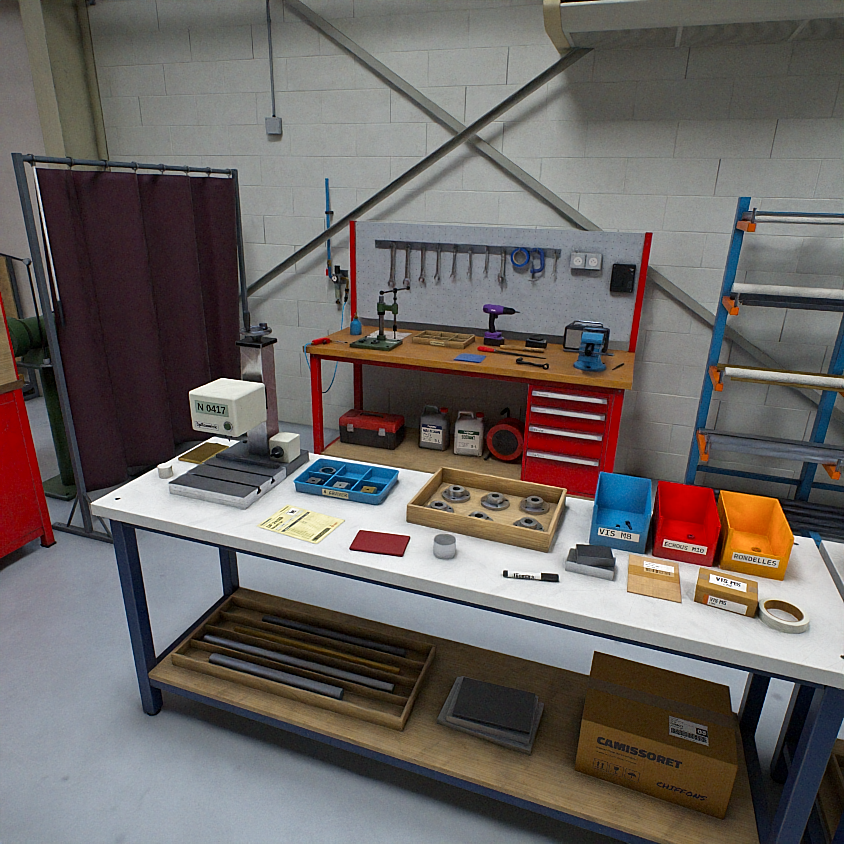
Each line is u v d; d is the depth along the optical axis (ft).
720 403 12.632
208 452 7.309
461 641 8.495
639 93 11.335
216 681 6.830
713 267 11.865
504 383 14.039
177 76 14.243
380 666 6.989
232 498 6.105
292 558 5.484
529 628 8.784
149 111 14.775
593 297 12.119
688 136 11.300
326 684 6.643
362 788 6.362
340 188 13.827
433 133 12.773
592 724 5.614
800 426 12.270
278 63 13.365
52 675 7.730
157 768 6.526
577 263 11.835
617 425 10.608
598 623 4.664
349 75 12.952
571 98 11.727
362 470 6.877
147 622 6.807
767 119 10.829
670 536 5.780
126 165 10.415
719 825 5.389
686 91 11.085
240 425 6.143
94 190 10.116
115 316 10.863
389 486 6.500
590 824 5.493
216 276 13.083
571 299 12.271
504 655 7.323
